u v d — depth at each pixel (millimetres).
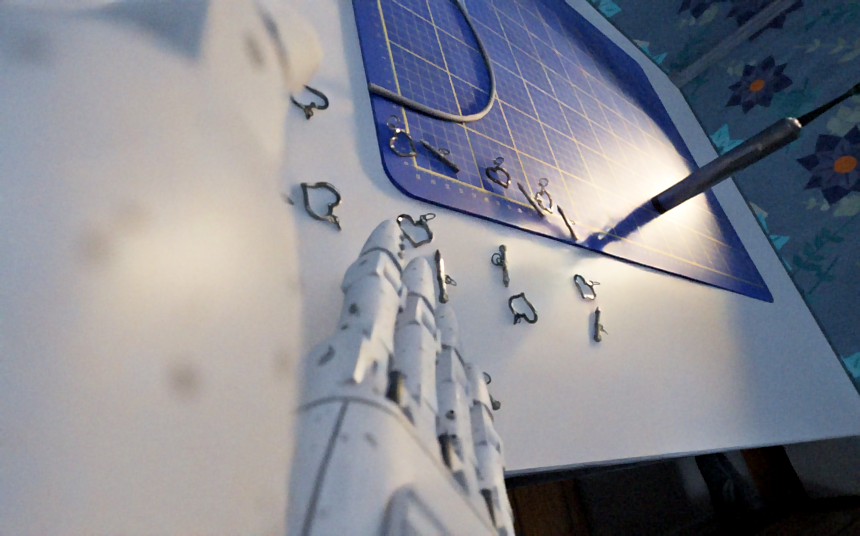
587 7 733
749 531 1754
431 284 159
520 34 442
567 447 208
